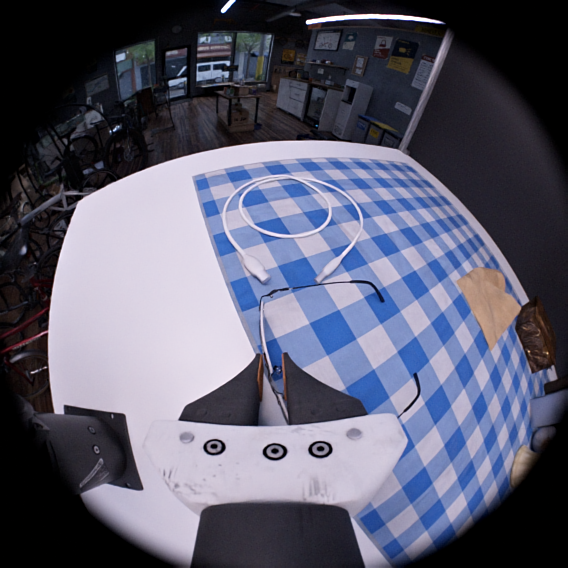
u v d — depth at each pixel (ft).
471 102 0.787
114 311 0.537
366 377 0.566
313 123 9.824
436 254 0.917
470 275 0.851
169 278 0.636
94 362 0.433
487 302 0.815
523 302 0.949
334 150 1.357
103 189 0.853
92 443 0.217
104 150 3.574
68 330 0.447
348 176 1.142
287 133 8.724
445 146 1.327
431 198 1.273
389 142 6.857
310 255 0.765
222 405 0.285
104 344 0.473
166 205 0.813
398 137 6.305
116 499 0.209
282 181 0.995
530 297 0.973
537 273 0.866
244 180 0.962
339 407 0.276
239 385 0.350
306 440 0.195
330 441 0.190
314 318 0.642
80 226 0.687
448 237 1.037
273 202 0.893
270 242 0.769
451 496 0.311
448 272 0.867
